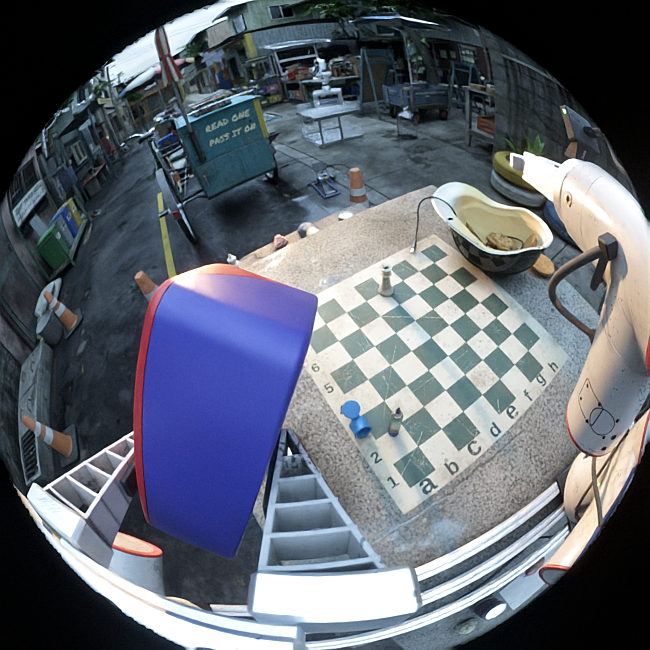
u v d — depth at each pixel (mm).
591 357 133
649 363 59
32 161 1733
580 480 253
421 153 2505
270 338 53
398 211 755
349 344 543
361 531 357
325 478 393
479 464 378
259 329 54
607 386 109
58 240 2294
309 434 459
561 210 146
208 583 814
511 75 1233
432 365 490
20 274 1847
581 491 237
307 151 2874
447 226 692
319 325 578
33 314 2046
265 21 5405
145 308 1818
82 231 3085
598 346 121
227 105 1546
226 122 1594
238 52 5149
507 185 1788
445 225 696
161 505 64
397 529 349
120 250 2452
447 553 308
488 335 500
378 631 235
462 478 372
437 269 612
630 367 84
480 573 257
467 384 457
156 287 1373
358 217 763
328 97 3906
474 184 2061
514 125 1711
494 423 408
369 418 458
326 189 2256
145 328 51
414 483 385
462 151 2493
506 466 363
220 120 1561
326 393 495
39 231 2255
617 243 80
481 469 372
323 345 551
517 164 215
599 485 197
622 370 92
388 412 458
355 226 741
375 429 446
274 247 1182
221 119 1559
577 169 113
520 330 491
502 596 354
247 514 62
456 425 422
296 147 3019
